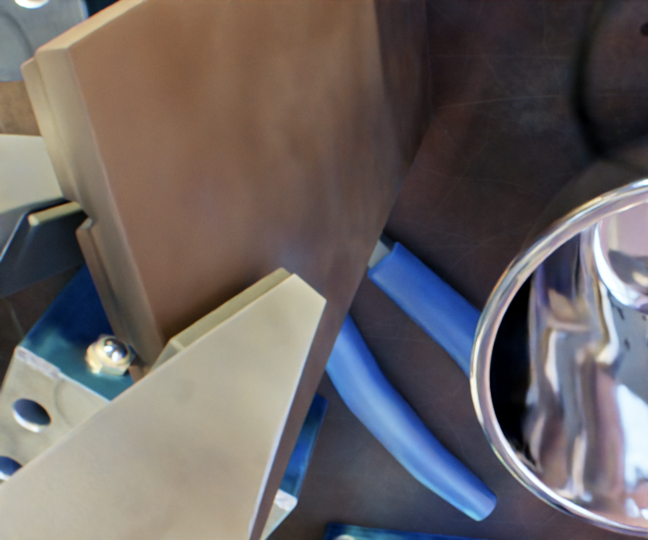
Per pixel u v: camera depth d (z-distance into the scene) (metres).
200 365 0.075
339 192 0.141
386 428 0.284
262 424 0.076
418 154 0.233
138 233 0.074
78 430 0.057
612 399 0.246
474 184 0.240
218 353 0.079
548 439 0.221
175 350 0.076
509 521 0.342
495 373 0.196
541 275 0.226
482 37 0.210
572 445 0.228
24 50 0.154
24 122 0.216
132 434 0.061
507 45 0.212
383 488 0.328
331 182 0.136
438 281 0.254
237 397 0.076
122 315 0.079
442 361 0.285
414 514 0.339
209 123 0.088
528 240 0.188
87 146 0.066
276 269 0.113
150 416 0.064
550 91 0.221
